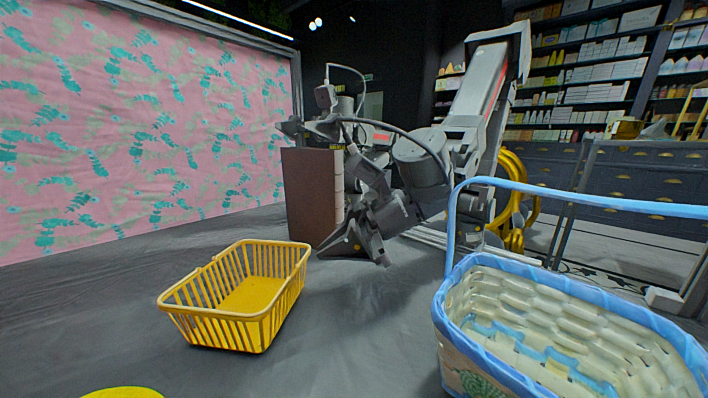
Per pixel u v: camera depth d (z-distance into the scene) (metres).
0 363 0.267
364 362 0.276
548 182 3.135
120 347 0.289
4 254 0.454
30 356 0.276
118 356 0.278
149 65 0.554
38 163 0.462
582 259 2.046
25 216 0.464
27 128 0.444
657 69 2.466
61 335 0.305
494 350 0.283
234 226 0.666
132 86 0.539
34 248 0.481
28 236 0.472
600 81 2.821
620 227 2.791
